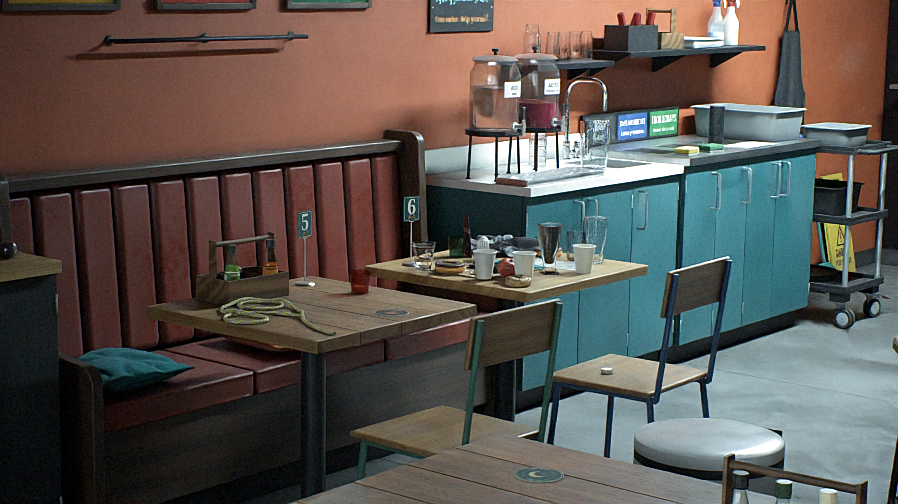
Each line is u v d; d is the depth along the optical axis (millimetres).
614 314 7061
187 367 5241
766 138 8068
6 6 5154
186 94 5794
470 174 6862
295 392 5583
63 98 5389
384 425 4754
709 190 7518
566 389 6974
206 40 5746
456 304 5031
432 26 6758
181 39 5657
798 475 2746
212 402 5265
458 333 6206
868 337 8186
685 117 8394
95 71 5476
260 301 4998
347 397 5791
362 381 5843
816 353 7819
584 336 6903
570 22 7524
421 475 3317
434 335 6096
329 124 6373
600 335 6996
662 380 5167
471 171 6966
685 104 8379
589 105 7720
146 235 5603
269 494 5590
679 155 7428
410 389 6056
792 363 7608
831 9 9488
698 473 3695
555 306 4621
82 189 5398
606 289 6991
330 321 4759
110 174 5447
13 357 4647
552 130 6856
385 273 5611
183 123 5799
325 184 6268
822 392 7085
